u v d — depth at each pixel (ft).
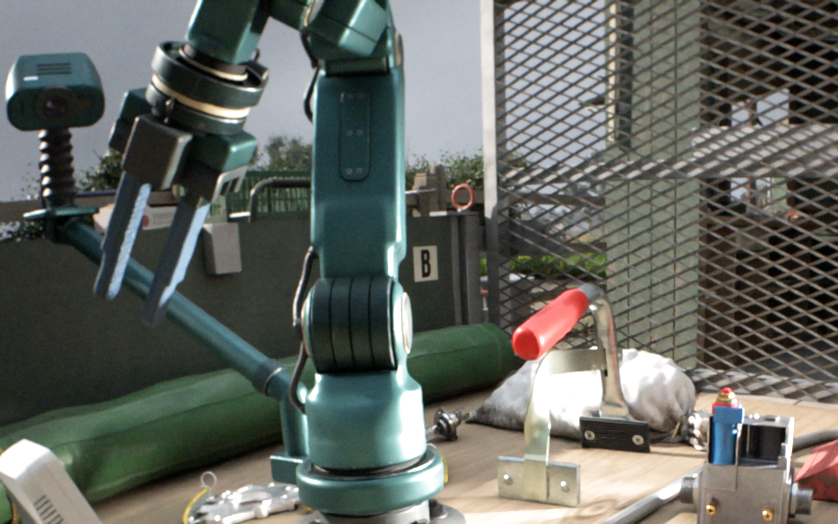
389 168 1.886
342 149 1.869
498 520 2.595
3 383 2.789
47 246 2.827
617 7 12.139
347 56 1.809
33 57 2.024
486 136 4.775
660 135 4.209
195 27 1.315
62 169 2.264
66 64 2.057
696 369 4.536
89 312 3.047
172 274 1.625
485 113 4.727
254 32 1.376
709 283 15.061
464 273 4.991
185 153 1.429
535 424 2.675
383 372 1.900
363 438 1.880
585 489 2.888
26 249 2.755
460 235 4.920
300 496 1.971
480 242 5.009
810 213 20.912
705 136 4.189
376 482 1.883
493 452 3.374
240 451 3.338
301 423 2.226
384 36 1.764
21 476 1.816
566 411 3.531
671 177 4.266
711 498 2.472
